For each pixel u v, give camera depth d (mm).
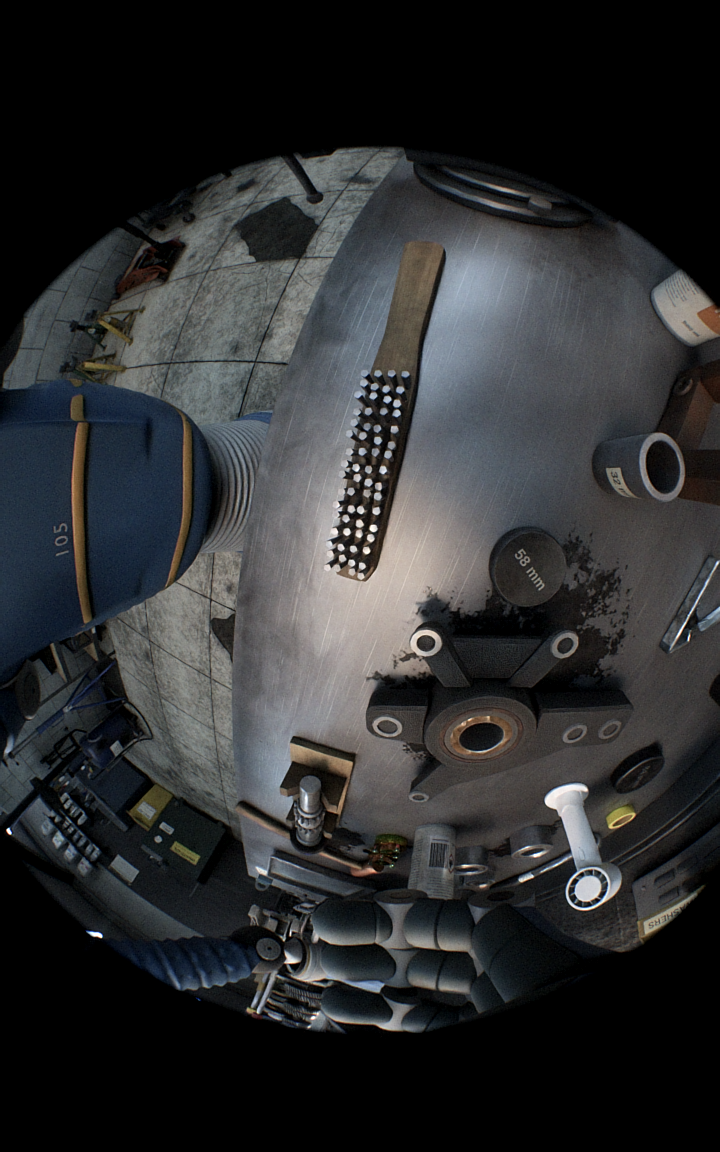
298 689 286
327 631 253
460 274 127
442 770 247
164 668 1744
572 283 106
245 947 145
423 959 52
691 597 164
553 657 185
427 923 59
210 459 510
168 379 1014
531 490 181
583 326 122
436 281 125
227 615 1419
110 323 738
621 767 243
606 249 72
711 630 171
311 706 291
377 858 395
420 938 55
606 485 155
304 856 521
